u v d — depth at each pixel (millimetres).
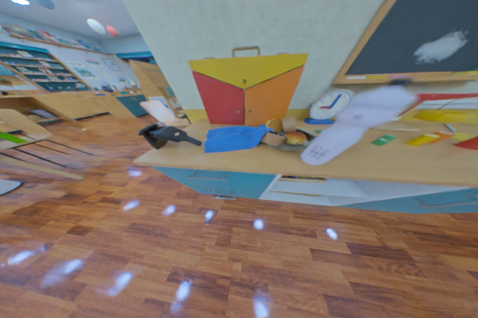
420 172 265
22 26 2505
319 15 330
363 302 448
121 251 608
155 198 889
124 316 435
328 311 432
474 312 422
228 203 834
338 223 697
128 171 1182
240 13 342
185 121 1534
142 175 1123
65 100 2853
